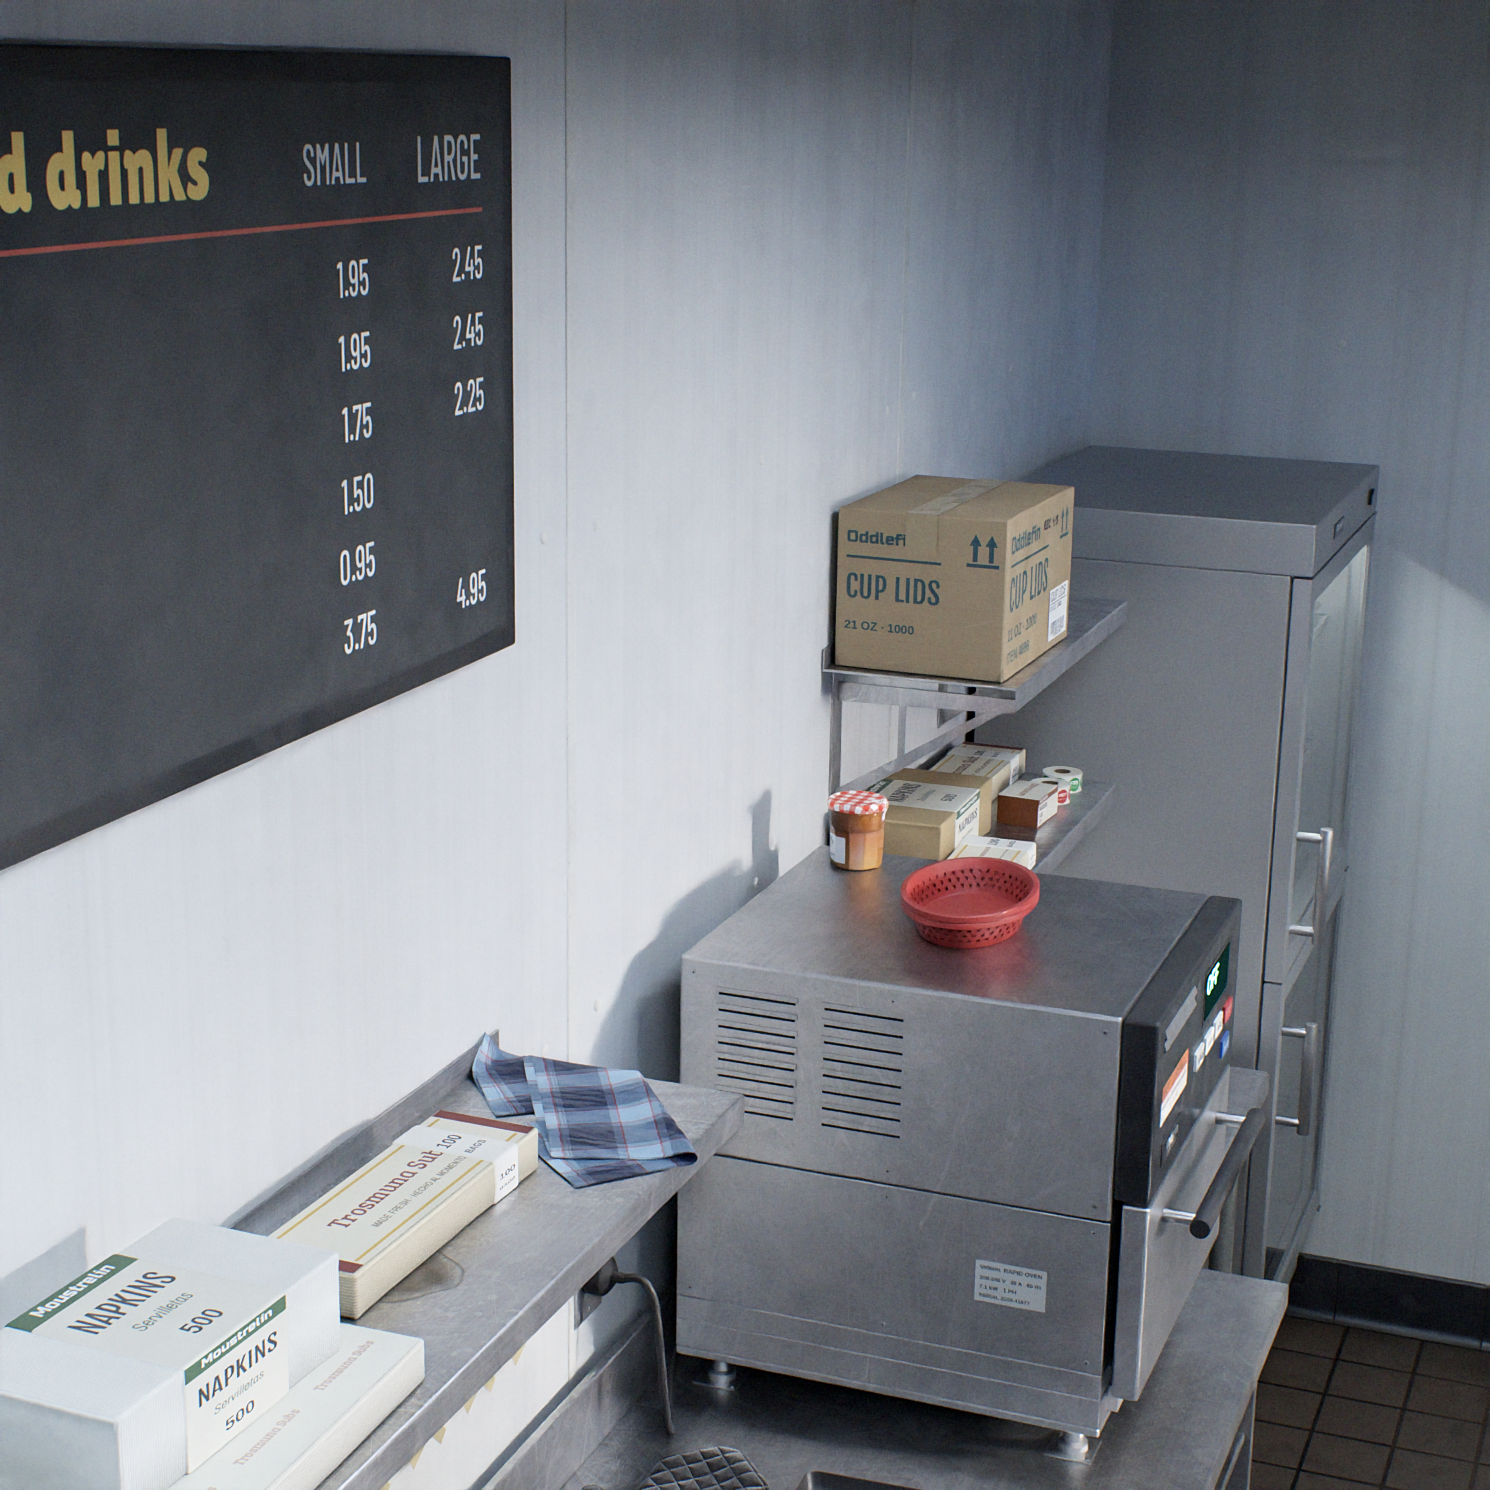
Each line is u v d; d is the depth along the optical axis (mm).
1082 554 4406
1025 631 3797
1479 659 5048
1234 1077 4430
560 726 2940
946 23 4010
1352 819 5216
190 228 2082
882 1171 3177
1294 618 4305
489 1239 2417
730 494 3362
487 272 2580
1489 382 4916
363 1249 2291
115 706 2057
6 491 1896
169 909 2219
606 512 2995
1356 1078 5345
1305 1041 4509
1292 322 5021
